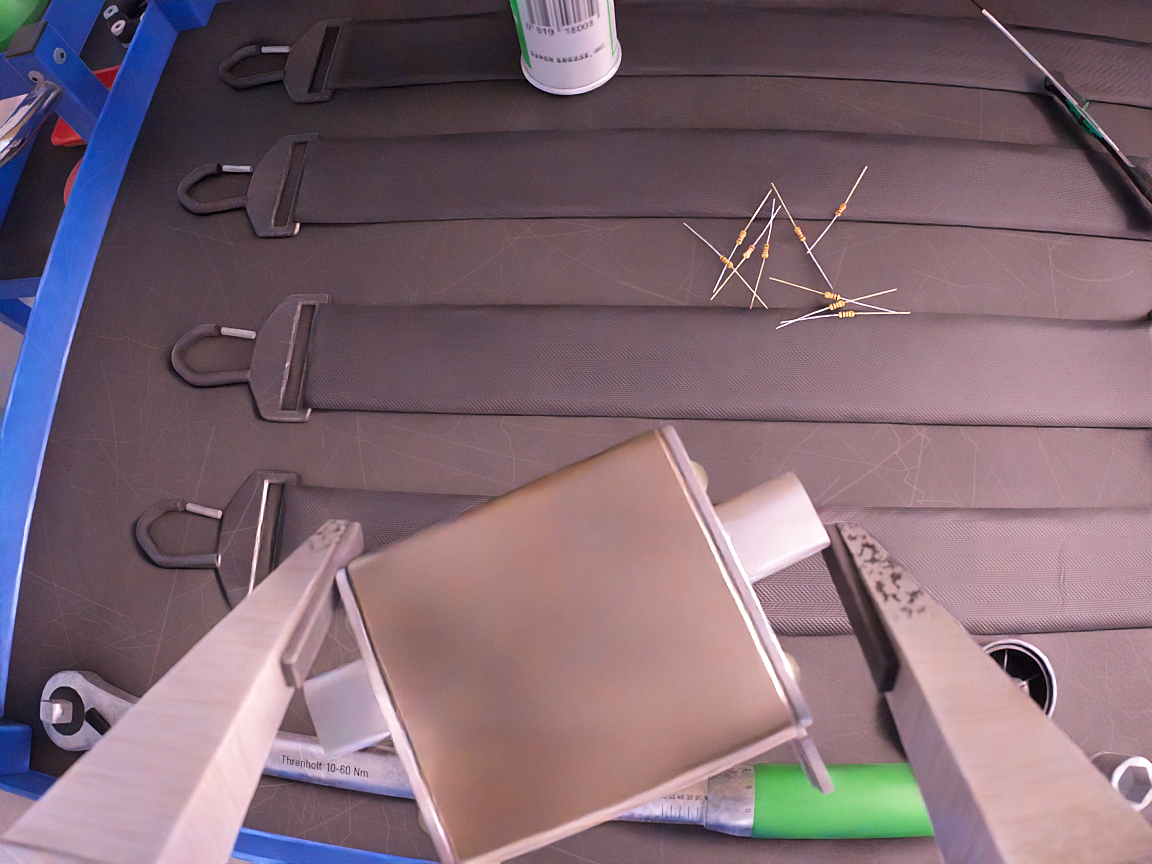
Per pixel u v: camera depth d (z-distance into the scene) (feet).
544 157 1.189
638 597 0.322
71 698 0.948
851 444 1.002
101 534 1.081
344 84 1.280
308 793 0.935
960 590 0.922
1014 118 1.133
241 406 1.119
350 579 0.337
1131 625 0.873
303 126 1.277
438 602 0.329
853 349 1.037
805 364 1.038
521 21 1.107
